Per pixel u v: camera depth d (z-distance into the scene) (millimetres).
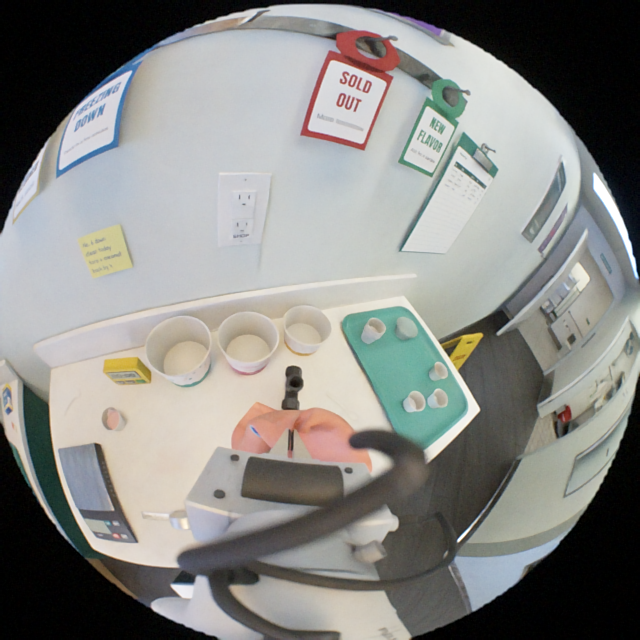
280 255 370
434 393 452
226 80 110
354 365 466
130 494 197
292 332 466
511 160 312
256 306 427
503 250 809
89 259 189
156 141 136
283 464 107
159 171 170
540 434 1565
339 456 197
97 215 157
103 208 157
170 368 345
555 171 346
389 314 586
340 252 426
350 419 386
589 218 864
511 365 2135
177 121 130
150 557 128
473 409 472
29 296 125
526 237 776
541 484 660
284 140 207
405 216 404
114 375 266
